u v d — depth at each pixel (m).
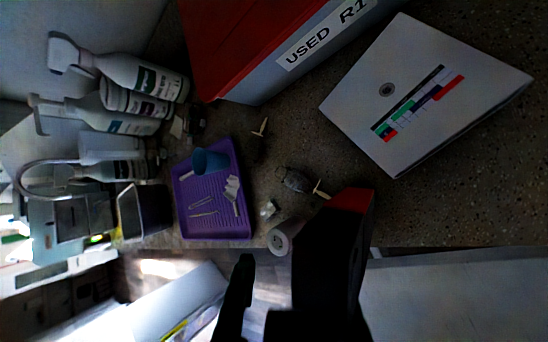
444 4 0.188
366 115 0.191
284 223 0.270
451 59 0.150
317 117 0.281
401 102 0.172
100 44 0.436
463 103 0.147
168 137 0.617
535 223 0.160
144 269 3.709
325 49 0.240
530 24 0.156
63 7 0.350
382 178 0.231
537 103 0.156
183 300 1.611
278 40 0.185
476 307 0.304
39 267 3.624
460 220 0.189
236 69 0.219
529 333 0.271
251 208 0.384
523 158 0.162
